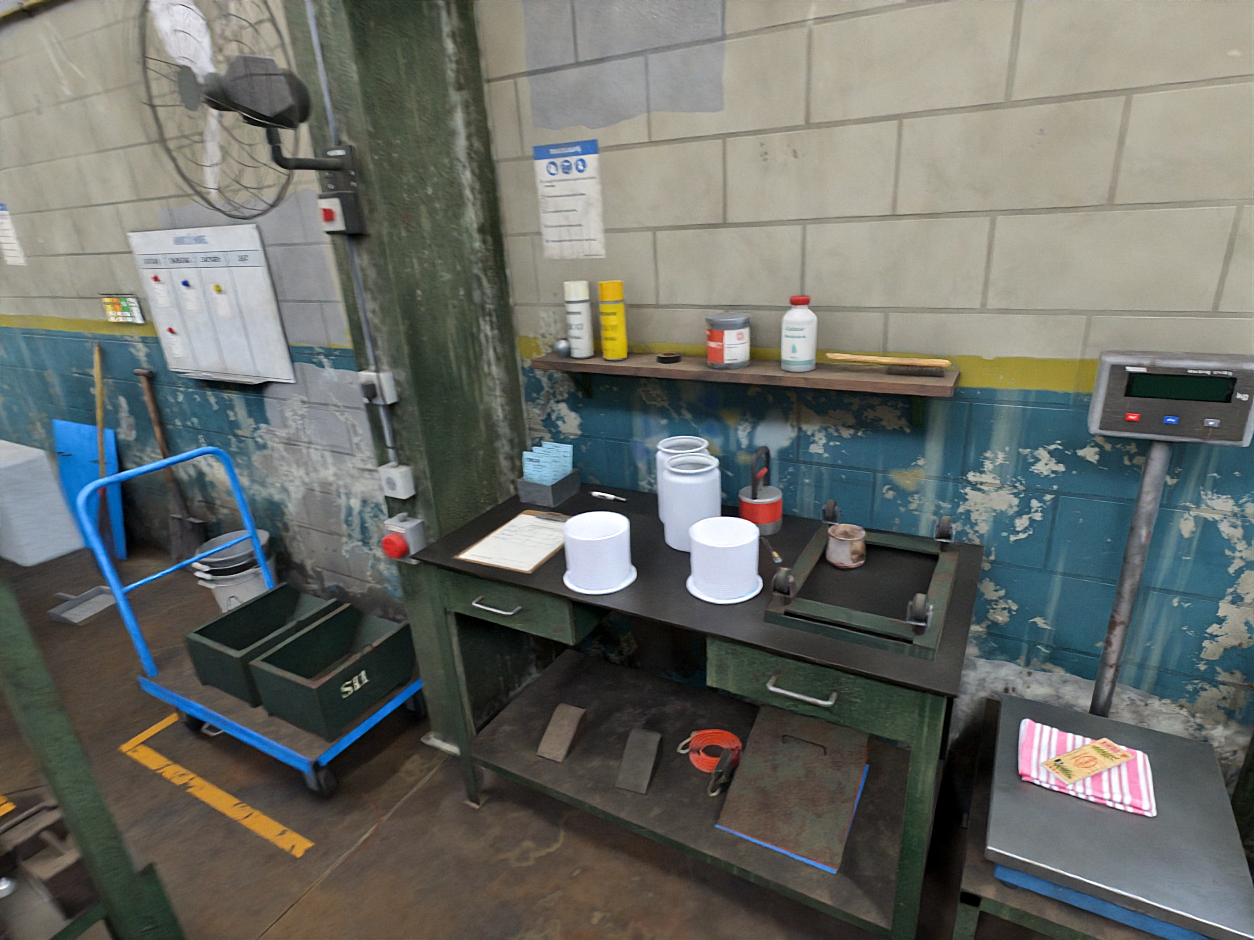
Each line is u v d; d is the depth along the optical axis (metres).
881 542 1.634
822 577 1.565
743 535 1.561
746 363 1.716
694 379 1.725
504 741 2.053
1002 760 1.450
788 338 1.613
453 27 1.876
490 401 2.228
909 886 1.393
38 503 0.987
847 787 1.730
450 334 2.036
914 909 1.407
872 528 1.780
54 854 1.382
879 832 1.687
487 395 2.212
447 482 2.105
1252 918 1.114
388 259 1.694
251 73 1.319
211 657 2.201
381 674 2.173
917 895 1.391
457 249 2.016
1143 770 1.388
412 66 1.795
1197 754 1.435
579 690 2.252
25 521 0.976
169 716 2.556
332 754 2.024
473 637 2.307
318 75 1.601
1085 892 1.198
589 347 1.919
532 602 1.650
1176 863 1.210
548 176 1.905
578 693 2.238
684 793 1.833
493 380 2.228
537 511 1.998
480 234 2.070
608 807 1.804
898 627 1.310
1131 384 1.307
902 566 1.591
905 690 1.246
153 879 1.437
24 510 0.973
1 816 2.153
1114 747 1.425
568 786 1.878
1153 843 1.249
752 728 1.912
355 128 1.602
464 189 2.010
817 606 1.393
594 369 1.861
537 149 1.893
